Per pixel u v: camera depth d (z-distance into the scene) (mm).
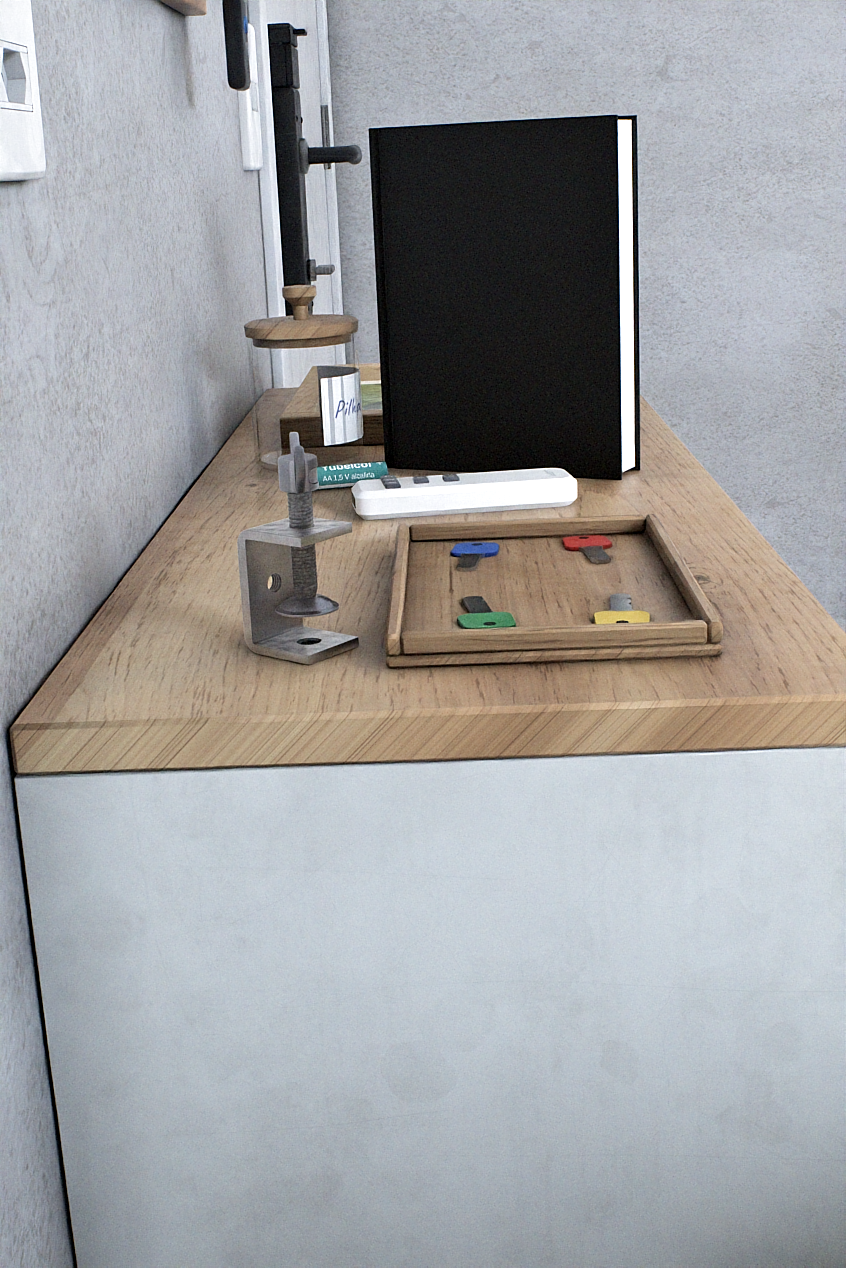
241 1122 626
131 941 604
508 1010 610
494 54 2369
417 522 879
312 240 2047
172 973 608
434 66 2375
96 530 749
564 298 951
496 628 624
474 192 959
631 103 2386
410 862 594
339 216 2438
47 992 611
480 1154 628
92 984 610
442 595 710
